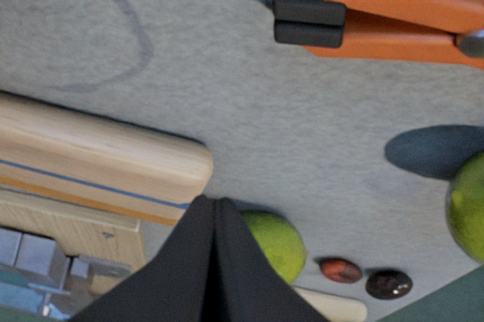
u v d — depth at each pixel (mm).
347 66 253
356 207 394
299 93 280
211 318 86
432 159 315
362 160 331
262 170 365
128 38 261
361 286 574
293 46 247
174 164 329
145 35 257
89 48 273
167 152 329
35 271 534
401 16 186
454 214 272
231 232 90
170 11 239
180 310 67
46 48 279
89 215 486
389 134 300
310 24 198
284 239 398
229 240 87
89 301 780
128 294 68
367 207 391
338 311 621
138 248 532
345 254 489
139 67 282
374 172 342
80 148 321
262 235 395
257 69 267
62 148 321
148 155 327
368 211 397
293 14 191
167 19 244
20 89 321
